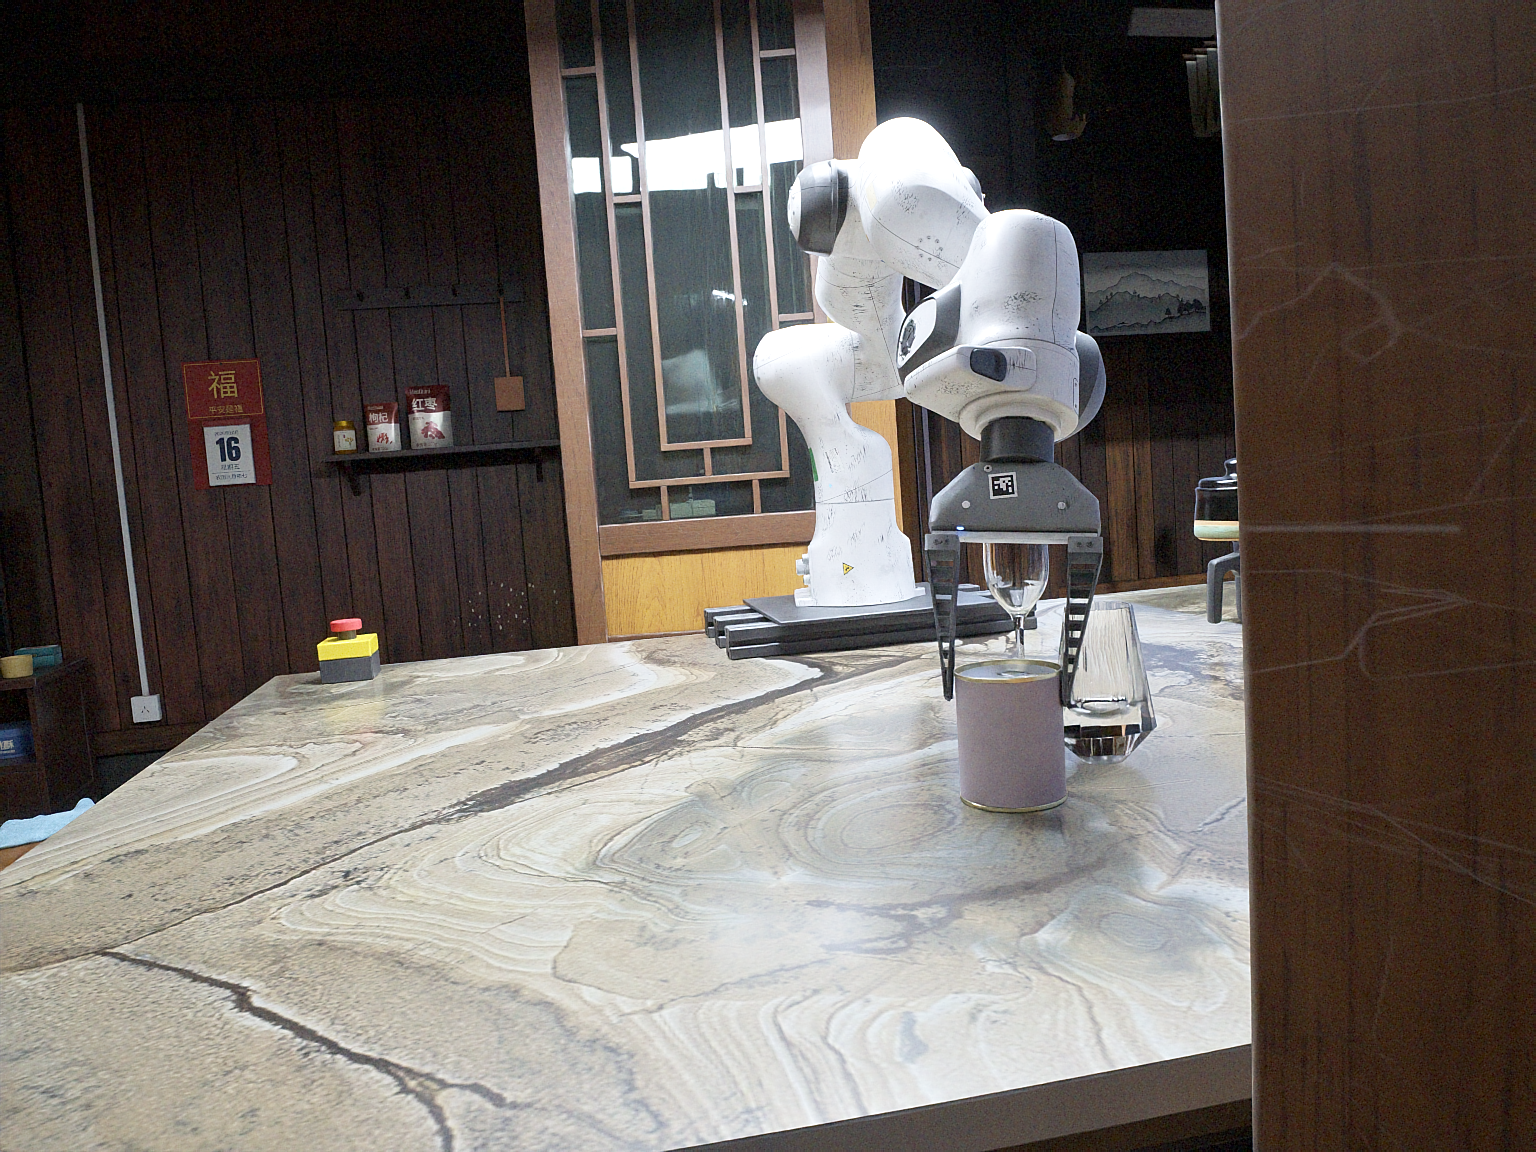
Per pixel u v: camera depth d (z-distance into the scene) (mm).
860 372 1535
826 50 2132
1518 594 99
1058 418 834
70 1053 509
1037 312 836
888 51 4241
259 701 1407
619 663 1502
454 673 1517
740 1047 479
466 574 4104
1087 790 801
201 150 3814
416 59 3904
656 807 838
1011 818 753
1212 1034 458
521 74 3980
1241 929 555
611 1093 449
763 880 673
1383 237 107
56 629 3818
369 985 564
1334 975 121
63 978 594
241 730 1232
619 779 923
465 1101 450
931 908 613
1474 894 105
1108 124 5853
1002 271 849
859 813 788
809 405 1538
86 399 3800
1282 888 126
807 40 2131
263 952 614
